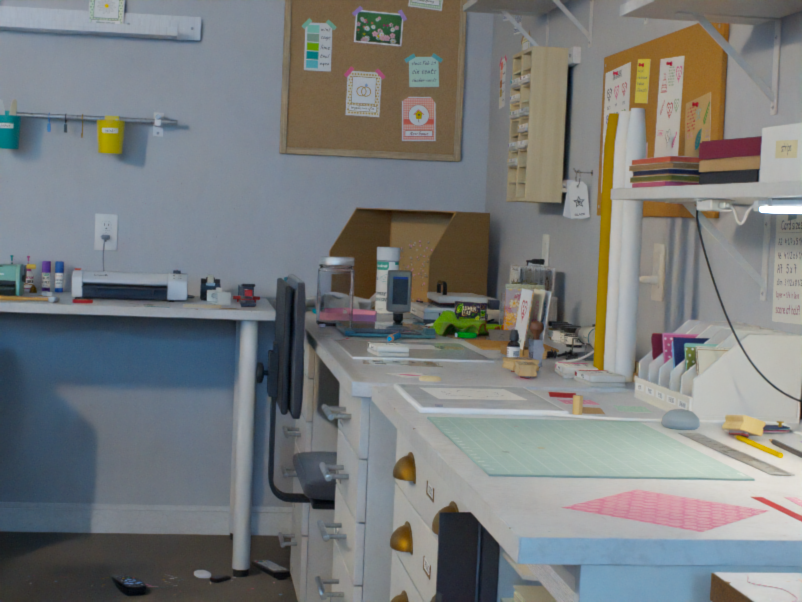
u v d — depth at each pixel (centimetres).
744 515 148.9
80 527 476.2
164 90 472.3
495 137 474.9
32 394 472.9
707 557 137.2
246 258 479.0
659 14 243.2
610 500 154.1
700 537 137.7
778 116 241.5
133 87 471.0
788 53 238.1
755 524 144.8
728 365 220.7
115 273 441.7
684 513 148.7
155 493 480.0
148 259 475.0
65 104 468.5
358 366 278.9
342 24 477.3
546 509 148.1
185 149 474.3
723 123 266.2
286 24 474.4
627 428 207.3
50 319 472.1
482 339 351.7
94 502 477.6
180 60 472.3
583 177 363.8
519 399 231.2
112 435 477.0
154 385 477.7
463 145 485.9
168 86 472.4
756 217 249.6
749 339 220.8
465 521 171.8
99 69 469.2
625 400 242.8
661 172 227.9
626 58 325.7
